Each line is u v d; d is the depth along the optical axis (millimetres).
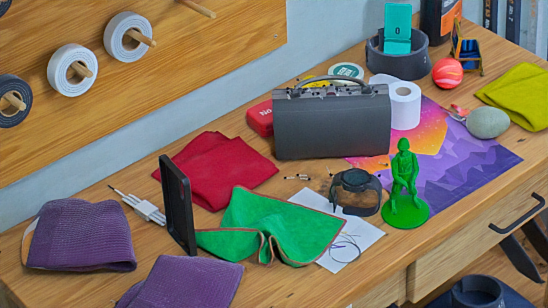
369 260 1898
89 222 1896
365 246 1924
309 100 2037
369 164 2096
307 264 1893
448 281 2657
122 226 1890
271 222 1921
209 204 2007
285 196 2032
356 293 1854
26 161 1914
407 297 2031
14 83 1763
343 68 2307
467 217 1998
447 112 2205
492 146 2131
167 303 1758
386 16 2284
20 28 1797
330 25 2344
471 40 2354
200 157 2092
